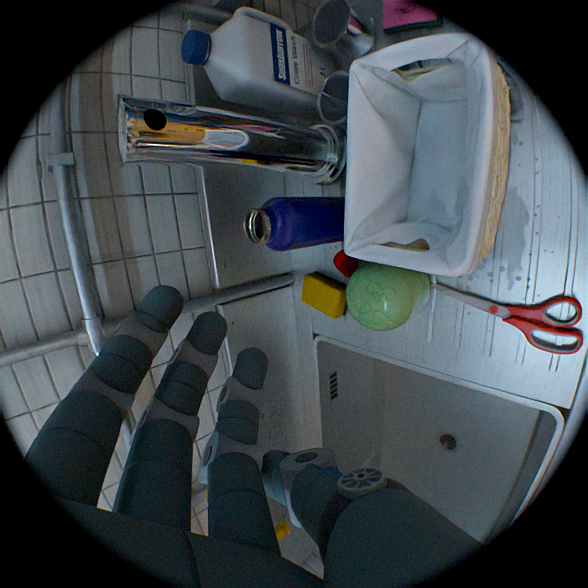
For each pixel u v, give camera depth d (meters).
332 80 0.389
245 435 0.150
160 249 0.470
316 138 0.428
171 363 0.163
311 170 0.460
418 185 0.389
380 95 0.310
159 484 0.092
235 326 0.573
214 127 0.311
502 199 0.315
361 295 0.402
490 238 0.326
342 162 0.459
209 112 0.310
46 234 0.352
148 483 0.091
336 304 0.532
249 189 0.551
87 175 0.376
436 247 0.319
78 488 0.067
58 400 0.384
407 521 0.059
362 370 0.817
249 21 0.324
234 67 0.336
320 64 0.420
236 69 0.338
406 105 0.336
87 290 0.368
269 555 0.067
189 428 0.139
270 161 0.390
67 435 0.080
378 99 0.313
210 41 0.316
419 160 0.374
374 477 0.085
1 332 0.321
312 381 0.704
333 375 0.723
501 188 0.305
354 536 0.062
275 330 0.651
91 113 0.362
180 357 0.164
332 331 0.615
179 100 0.449
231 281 0.552
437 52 0.227
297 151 0.407
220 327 0.185
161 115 0.319
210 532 0.094
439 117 0.338
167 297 0.159
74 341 0.367
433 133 0.350
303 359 0.710
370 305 0.394
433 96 0.307
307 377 0.715
